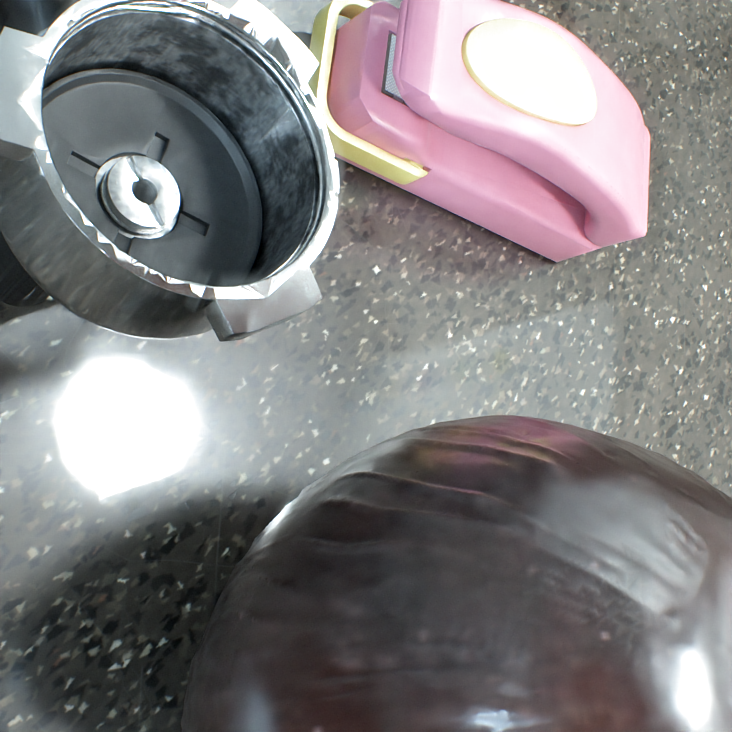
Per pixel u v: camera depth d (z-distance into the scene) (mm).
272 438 259
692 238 387
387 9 276
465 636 155
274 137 211
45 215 170
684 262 381
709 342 382
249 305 181
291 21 287
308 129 203
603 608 157
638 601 158
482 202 300
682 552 168
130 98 208
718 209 402
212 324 181
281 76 203
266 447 257
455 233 311
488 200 299
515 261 325
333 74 273
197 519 242
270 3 283
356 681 158
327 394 271
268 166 215
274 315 183
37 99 169
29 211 173
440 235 307
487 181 297
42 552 219
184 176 211
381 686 156
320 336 273
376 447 205
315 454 266
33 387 224
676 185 387
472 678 152
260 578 185
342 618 165
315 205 201
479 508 170
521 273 326
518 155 272
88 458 229
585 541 164
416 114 275
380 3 275
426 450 190
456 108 258
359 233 288
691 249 385
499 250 322
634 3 391
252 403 257
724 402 381
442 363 298
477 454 184
